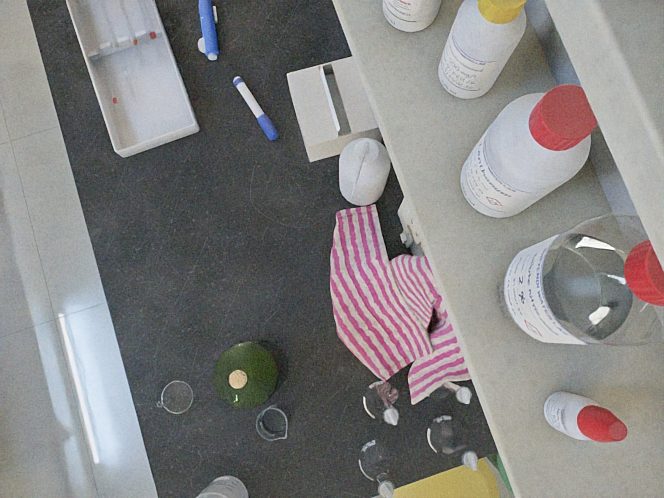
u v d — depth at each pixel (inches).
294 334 32.76
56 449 64.16
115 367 65.67
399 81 17.78
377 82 17.77
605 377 16.17
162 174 34.48
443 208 17.06
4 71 72.14
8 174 69.79
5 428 64.59
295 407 32.06
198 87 35.44
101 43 35.83
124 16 36.14
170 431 31.88
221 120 35.06
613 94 5.44
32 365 65.78
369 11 18.20
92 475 63.65
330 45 35.87
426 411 31.97
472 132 17.47
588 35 5.53
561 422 14.67
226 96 35.33
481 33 14.33
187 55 35.82
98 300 67.03
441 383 29.28
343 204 34.08
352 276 32.01
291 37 35.99
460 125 17.51
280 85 35.43
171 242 33.75
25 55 72.50
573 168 12.94
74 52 35.91
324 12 36.27
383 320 31.83
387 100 17.67
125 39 34.93
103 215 34.06
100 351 66.00
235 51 35.85
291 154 34.65
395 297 30.62
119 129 34.83
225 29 36.11
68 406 64.96
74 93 35.43
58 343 66.20
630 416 15.98
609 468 15.75
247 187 34.30
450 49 15.79
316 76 32.36
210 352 32.62
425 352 30.50
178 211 34.07
